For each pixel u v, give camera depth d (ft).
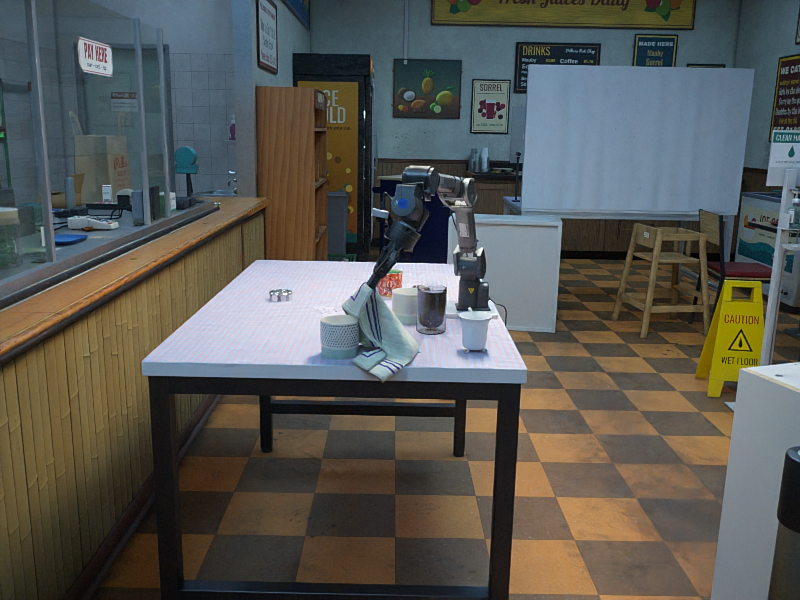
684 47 27.142
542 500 9.188
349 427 11.320
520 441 10.926
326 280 8.714
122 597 7.150
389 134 27.807
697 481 9.769
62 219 10.921
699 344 16.167
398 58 27.210
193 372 5.623
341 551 7.997
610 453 10.574
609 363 14.712
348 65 22.586
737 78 17.318
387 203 28.372
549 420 11.743
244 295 7.860
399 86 27.385
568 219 26.319
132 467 8.427
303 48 25.208
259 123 16.852
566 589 7.406
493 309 7.234
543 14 26.845
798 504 3.071
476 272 7.089
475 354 5.938
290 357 5.771
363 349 6.016
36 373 6.107
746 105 17.470
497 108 27.556
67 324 6.335
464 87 27.439
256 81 16.812
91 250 8.382
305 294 7.962
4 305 6.343
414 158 28.002
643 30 27.010
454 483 9.587
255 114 16.761
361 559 7.856
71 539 6.859
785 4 23.757
